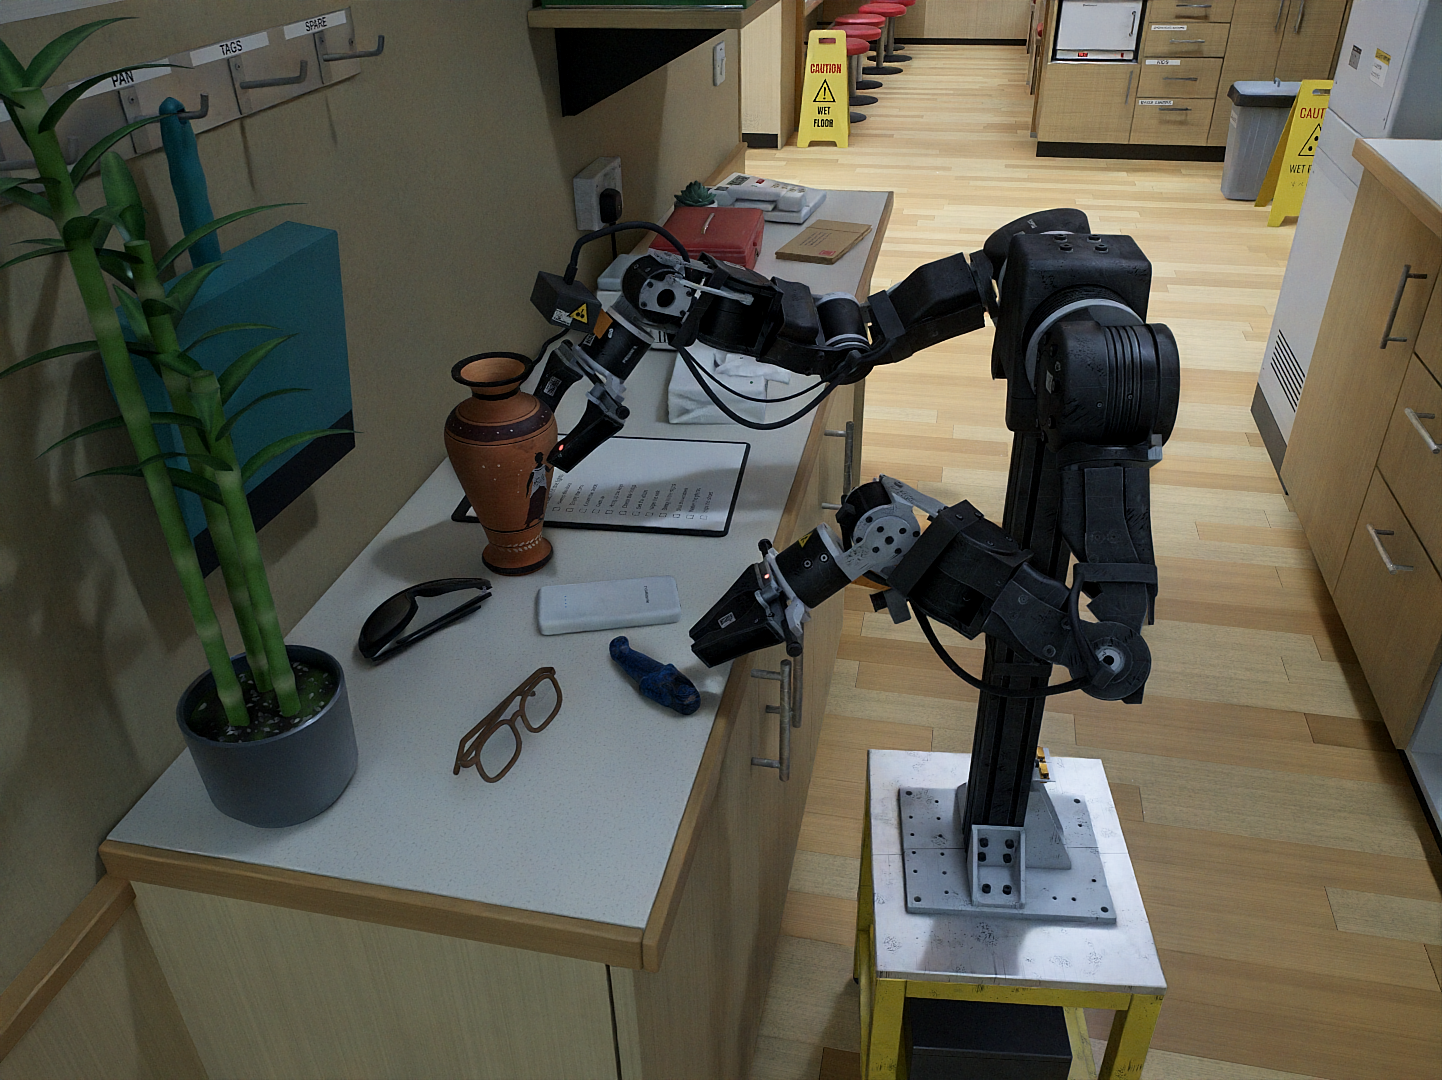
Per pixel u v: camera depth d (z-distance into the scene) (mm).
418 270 1312
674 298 1114
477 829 885
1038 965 1270
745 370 1490
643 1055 877
